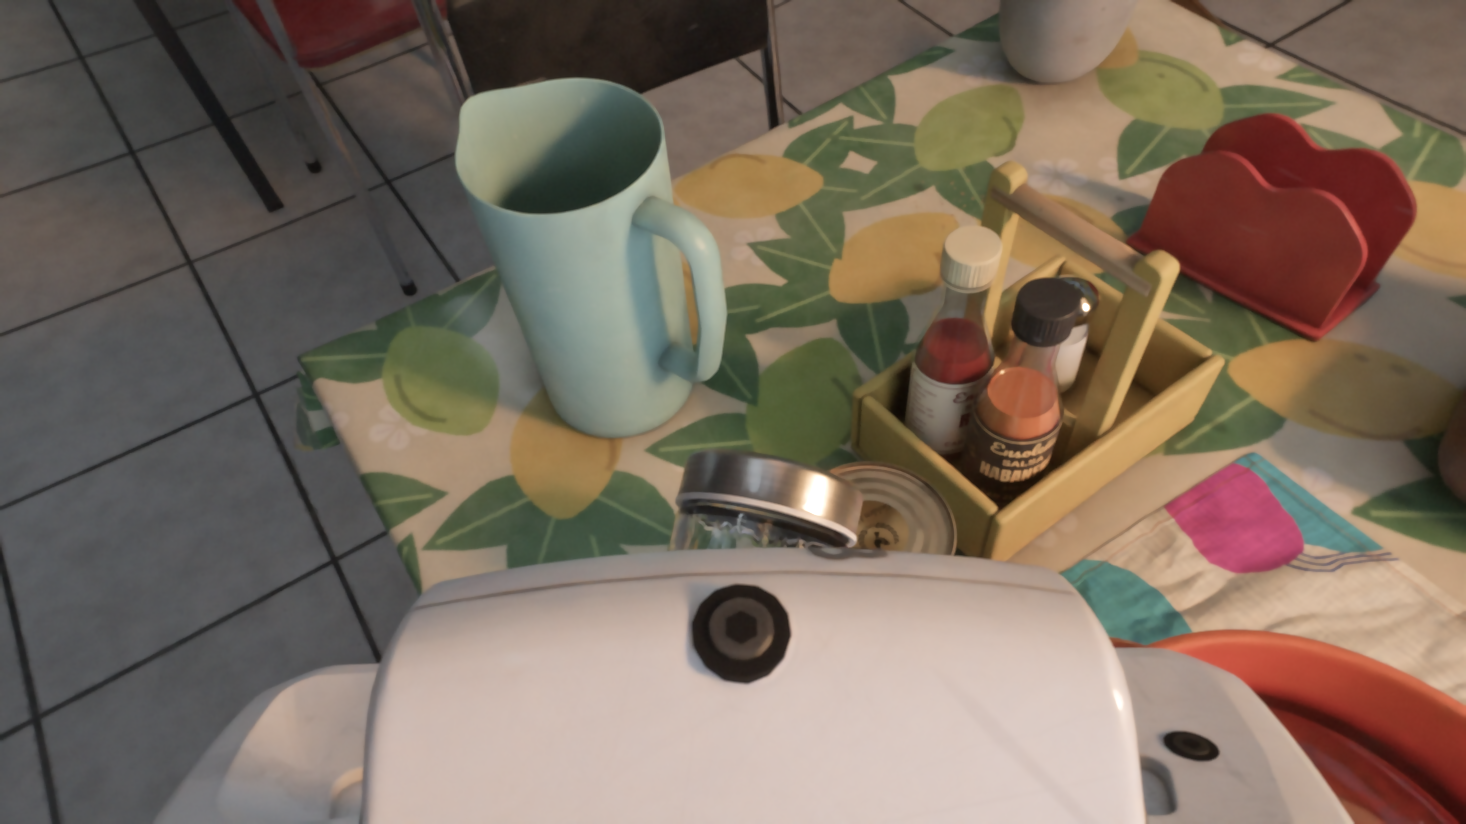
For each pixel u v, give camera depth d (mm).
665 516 633
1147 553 588
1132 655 207
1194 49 858
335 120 2188
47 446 1706
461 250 1914
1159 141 797
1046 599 85
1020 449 539
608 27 1051
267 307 1863
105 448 1694
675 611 82
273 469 1637
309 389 781
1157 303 482
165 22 1717
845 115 858
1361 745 479
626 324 582
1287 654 459
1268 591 568
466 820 80
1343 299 679
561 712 79
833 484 253
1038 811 79
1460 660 541
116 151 2171
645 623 81
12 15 2494
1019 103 843
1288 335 673
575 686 80
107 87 2308
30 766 1382
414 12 1576
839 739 79
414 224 1969
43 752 1391
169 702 1413
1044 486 550
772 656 79
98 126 2225
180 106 2252
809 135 847
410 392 715
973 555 590
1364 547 580
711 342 572
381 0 1585
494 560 625
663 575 87
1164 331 608
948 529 469
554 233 515
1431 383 642
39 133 2221
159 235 2004
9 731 1414
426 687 81
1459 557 574
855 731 79
